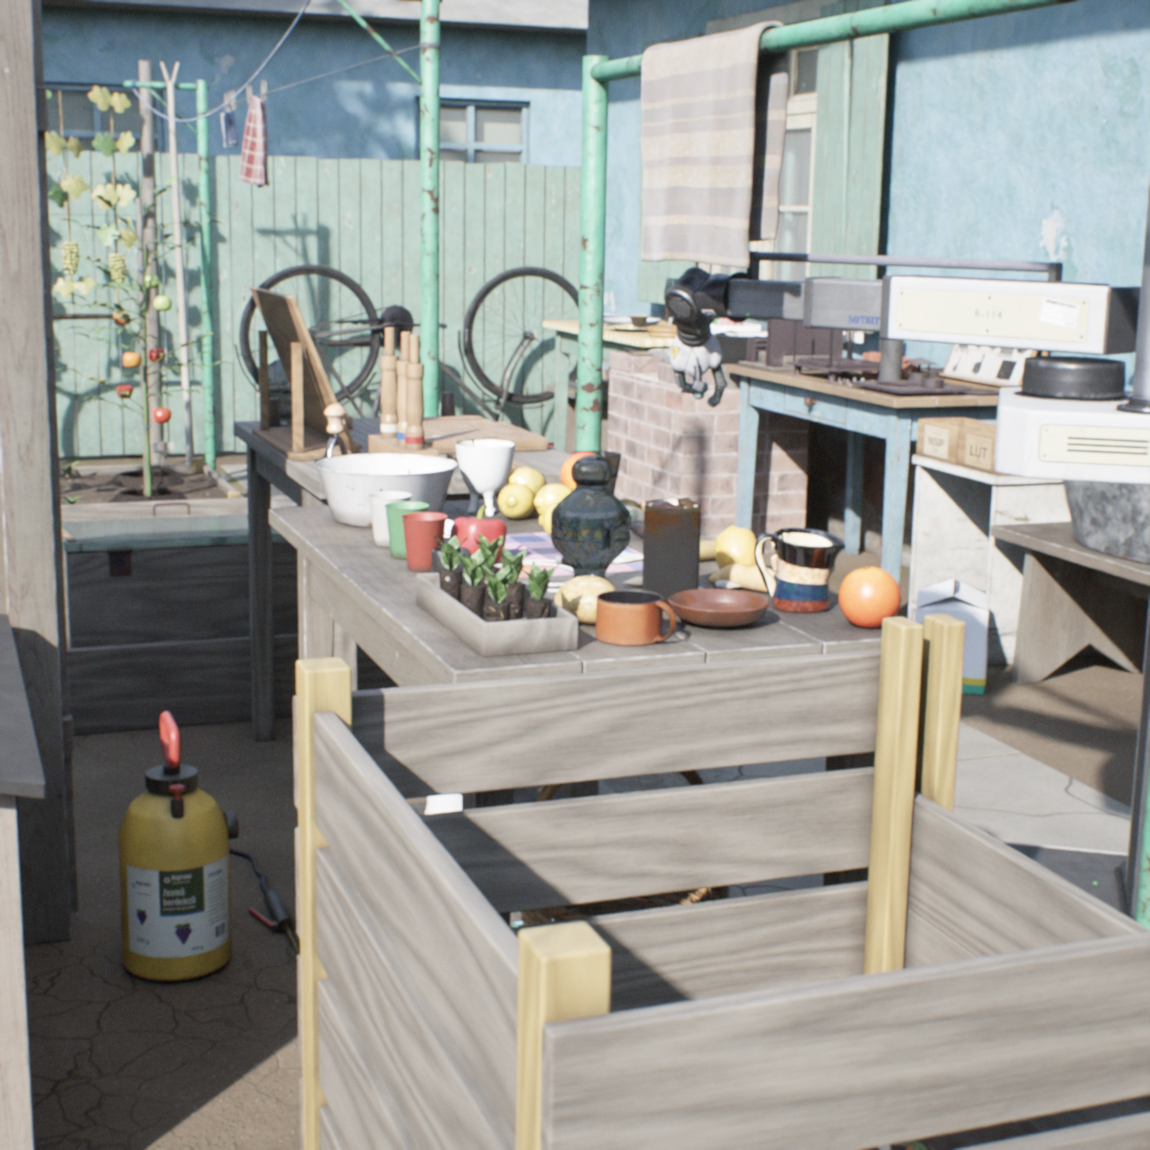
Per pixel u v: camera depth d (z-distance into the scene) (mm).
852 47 6346
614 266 8930
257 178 6603
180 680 4254
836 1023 1197
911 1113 1235
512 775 1979
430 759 1941
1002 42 5656
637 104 8534
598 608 2127
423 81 4363
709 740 2059
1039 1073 1269
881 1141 1231
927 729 2133
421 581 2287
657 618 2120
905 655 2072
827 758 2292
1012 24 5599
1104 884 2683
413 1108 1511
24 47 2722
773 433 6506
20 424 2831
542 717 1978
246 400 8870
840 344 6183
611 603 2106
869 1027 1207
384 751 1920
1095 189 5248
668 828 2063
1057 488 4963
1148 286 2244
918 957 2133
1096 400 2403
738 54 2571
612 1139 1153
